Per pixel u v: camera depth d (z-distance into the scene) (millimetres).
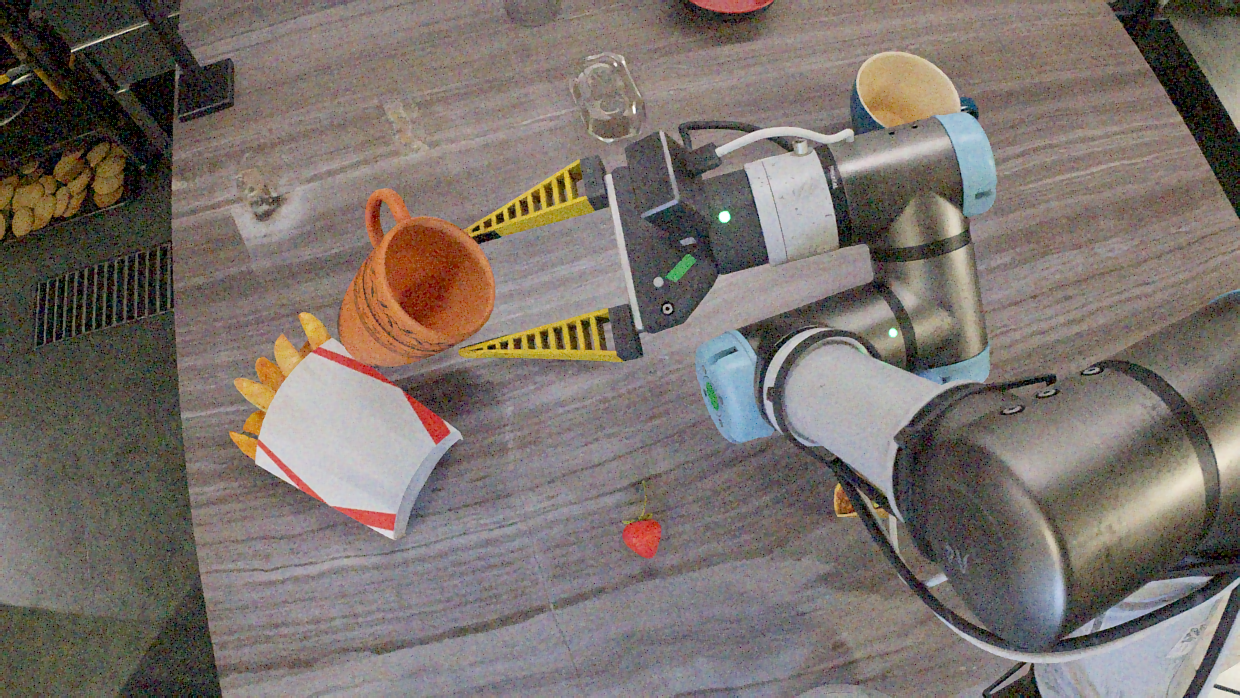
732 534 544
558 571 532
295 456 512
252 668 499
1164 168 672
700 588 530
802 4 720
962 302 402
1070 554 176
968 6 732
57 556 1304
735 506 551
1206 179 671
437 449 542
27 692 1204
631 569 534
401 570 529
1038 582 183
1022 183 655
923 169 382
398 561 531
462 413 570
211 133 655
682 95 675
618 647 515
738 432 396
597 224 627
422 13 705
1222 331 210
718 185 413
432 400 573
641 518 528
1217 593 224
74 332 1472
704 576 533
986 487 196
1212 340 208
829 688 490
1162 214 652
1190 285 626
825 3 722
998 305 612
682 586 531
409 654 509
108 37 1016
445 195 634
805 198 395
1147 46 1844
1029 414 206
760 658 514
